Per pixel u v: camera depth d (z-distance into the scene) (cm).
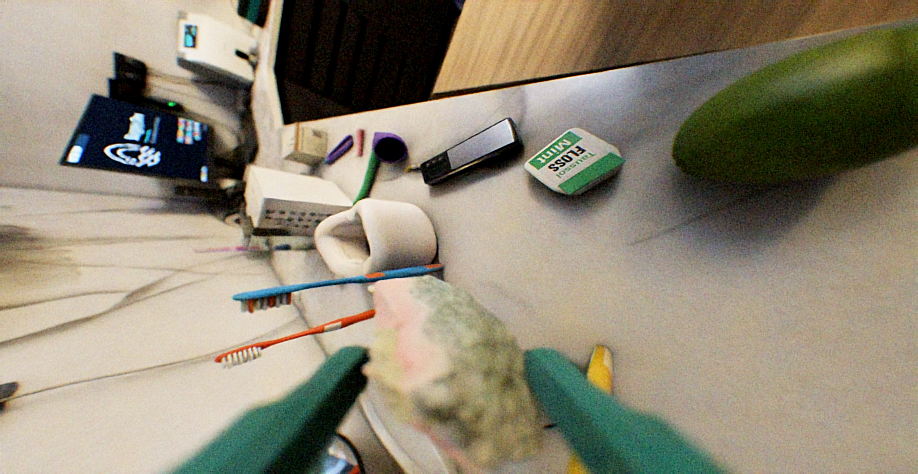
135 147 90.8
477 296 21.6
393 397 5.6
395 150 30.7
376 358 6.4
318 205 32.9
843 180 9.7
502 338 8.3
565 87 17.1
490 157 19.7
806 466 10.0
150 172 88.1
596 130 15.7
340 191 40.9
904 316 8.8
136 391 30.3
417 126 28.3
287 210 30.8
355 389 6.4
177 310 46.1
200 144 110.1
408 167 28.3
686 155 10.2
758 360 11.0
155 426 27.1
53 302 41.5
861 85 6.5
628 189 14.4
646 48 17.3
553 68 21.8
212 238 86.1
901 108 6.3
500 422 5.9
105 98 96.6
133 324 40.6
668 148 13.3
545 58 22.3
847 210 9.6
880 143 6.9
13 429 24.3
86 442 24.5
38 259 52.4
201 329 42.7
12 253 52.5
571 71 20.7
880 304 9.1
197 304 49.1
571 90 16.8
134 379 31.7
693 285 12.4
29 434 24.1
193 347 38.6
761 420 10.8
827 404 9.7
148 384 31.4
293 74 101.2
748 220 11.3
